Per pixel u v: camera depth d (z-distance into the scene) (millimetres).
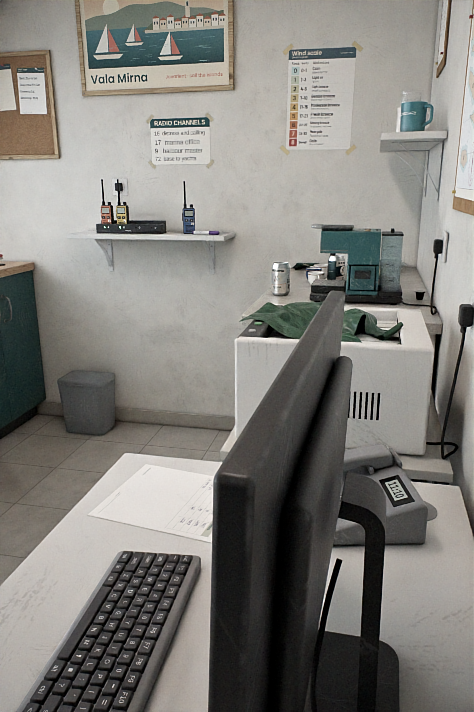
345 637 736
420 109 1835
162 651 713
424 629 770
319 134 2682
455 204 1473
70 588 853
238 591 300
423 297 2024
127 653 703
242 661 313
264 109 2707
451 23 1907
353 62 2570
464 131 1389
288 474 401
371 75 2569
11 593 844
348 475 584
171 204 2930
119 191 2950
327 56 2586
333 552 931
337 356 754
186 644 748
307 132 2691
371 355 1179
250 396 1264
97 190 2997
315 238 2816
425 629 770
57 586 858
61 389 3094
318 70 2610
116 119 2874
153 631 736
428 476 1170
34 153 3008
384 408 1203
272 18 2595
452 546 945
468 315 1107
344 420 653
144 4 2689
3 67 2919
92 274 3133
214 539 296
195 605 816
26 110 2954
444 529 991
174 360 3164
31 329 3211
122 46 2762
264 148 2754
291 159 2741
